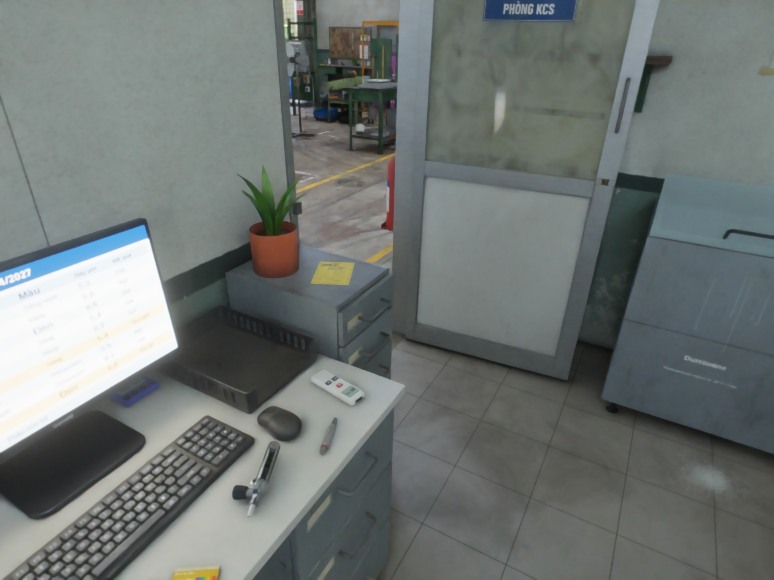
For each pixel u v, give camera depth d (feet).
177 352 3.606
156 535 2.706
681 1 6.409
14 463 3.101
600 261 8.277
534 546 5.386
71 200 3.225
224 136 4.205
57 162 3.093
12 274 2.570
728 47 6.365
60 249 2.759
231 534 2.739
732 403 6.302
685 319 6.169
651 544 5.436
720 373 6.225
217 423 3.426
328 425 3.513
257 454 3.260
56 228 3.186
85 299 2.933
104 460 3.138
